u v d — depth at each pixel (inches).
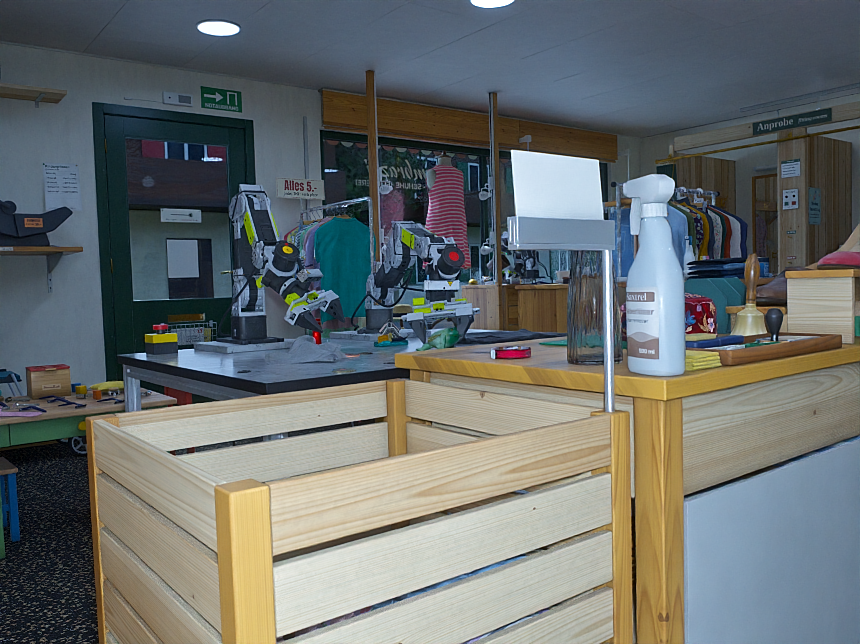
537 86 228.65
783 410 44.48
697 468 39.01
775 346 42.25
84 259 184.67
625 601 36.20
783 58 205.71
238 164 208.85
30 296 177.45
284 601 24.98
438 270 74.52
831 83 234.56
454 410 46.07
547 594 32.89
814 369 44.31
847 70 219.67
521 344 57.20
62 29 165.97
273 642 24.68
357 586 26.76
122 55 185.87
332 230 195.20
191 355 76.78
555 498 33.05
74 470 152.60
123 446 33.69
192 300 201.79
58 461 161.26
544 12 165.46
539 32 178.77
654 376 36.48
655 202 36.67
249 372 59.50
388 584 27.59
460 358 48.05
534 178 32.92
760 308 54.01
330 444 47.81
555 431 32.94
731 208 283.95
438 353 51.94
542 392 43.07
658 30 179.60
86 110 184.04
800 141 223.82
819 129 259.38
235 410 43.80
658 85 231.57
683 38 186.16
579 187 34.72
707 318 53.59
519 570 31.78
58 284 181.17
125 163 190.31
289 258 71.73
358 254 200.70
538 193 33.02
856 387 50.64
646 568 37.27
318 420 47.23
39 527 115.60
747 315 51.28
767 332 54.02
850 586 49.15
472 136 257.12
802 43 192.60
